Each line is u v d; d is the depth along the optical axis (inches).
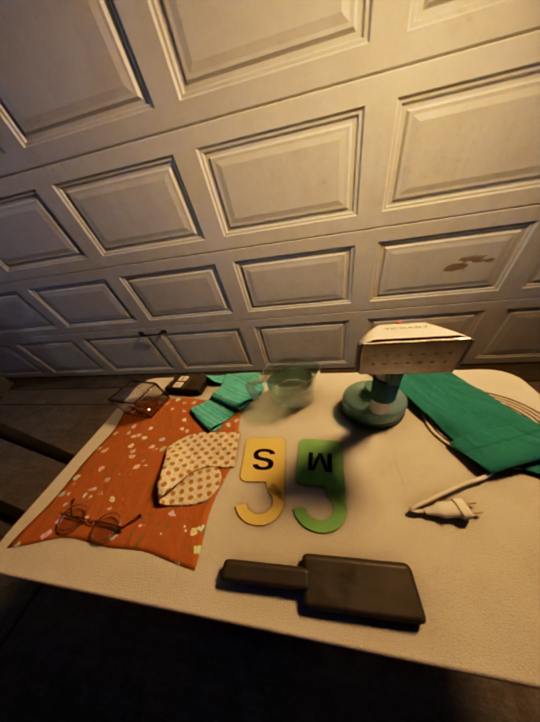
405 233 36.84
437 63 24.51
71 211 40.02
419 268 40.77
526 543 11.01
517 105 26.06
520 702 21.01
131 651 27.12
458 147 29.06
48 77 28.40
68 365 77.21
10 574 13.24
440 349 9.74
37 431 61.50
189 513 14.42
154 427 20.93
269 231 38.84
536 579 10.03
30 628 30.09
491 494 12.83
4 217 42.06
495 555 10.83
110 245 44.01
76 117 31.03
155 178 35.10
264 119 29.03
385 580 10.23
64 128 32.16
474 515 12.18
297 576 10.73
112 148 32.88
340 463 15.47
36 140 33.30
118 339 64.77
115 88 28.48
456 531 11.76
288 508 13.82
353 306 47.98
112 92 28.79
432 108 27.00
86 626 29.44
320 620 10.02
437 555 11.14
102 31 25.39
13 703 25.34
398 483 14.02
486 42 23.32
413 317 48.95
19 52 27.15
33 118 31.44
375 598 9.83
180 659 26.07
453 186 32.04
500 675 8.31
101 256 45.72
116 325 60.06
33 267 49.44
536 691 21.32
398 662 23.72
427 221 35.33
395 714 21.45
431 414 16.84
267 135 30.27
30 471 50.98
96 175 35.70
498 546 11.07
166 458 17.09
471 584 10.20
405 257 39.64
